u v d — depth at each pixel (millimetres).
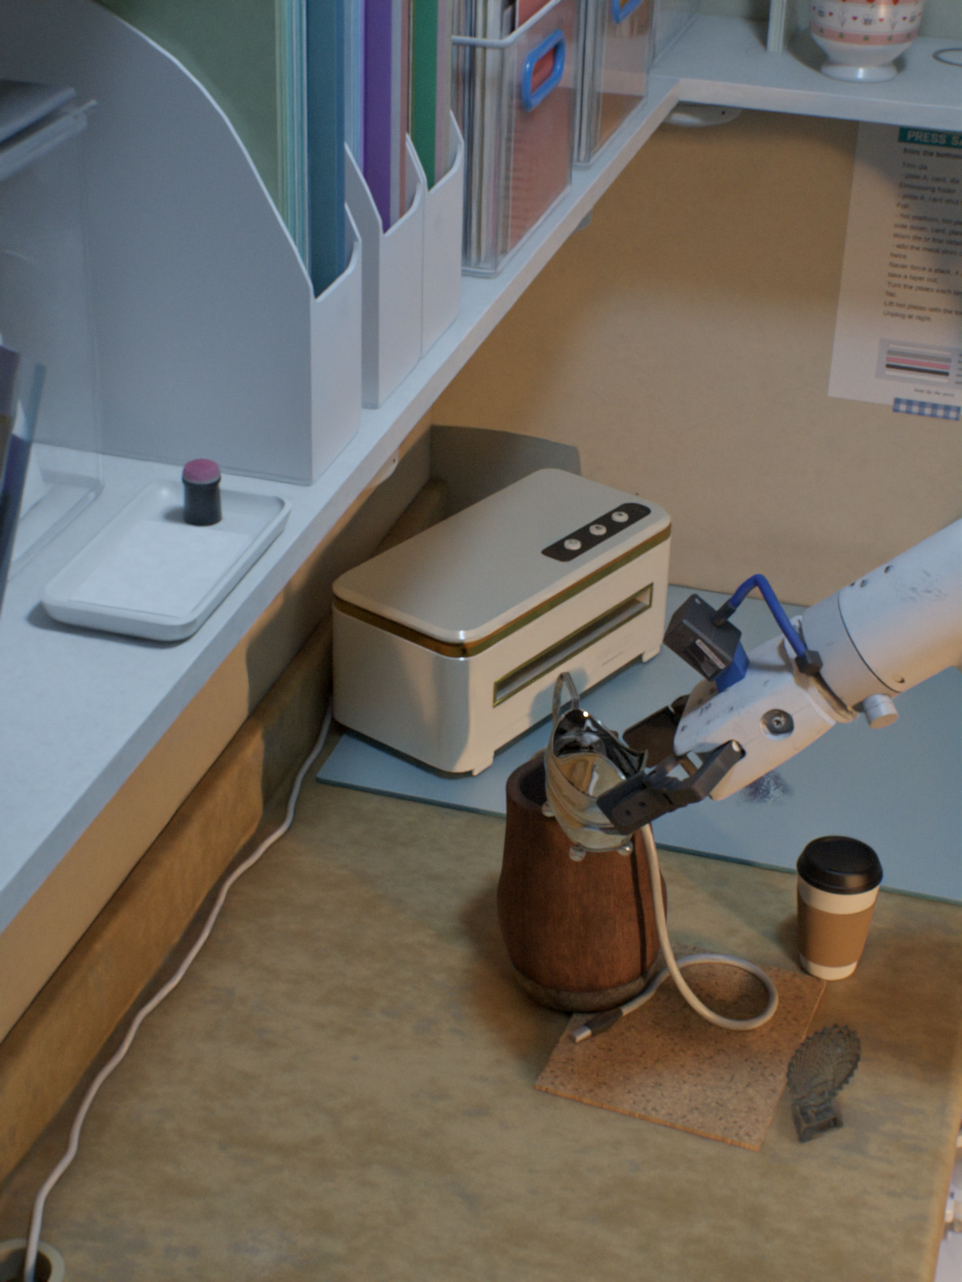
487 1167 1526
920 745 2016
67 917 1573
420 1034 1648
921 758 1997
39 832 836
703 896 1812
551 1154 1540
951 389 2095
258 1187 1502
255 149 1032
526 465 2263
